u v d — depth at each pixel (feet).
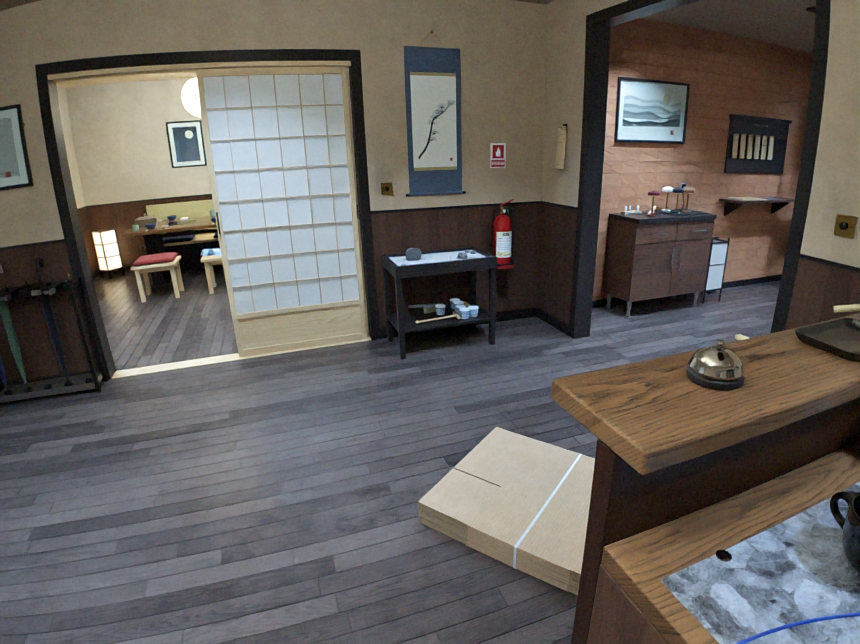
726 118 14.452
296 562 5.804
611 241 14.068
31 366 9.906
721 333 12.708
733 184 15.394
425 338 12.746
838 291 6.101
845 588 1.818
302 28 9.803
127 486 7.094
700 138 14.333
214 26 9.202
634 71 12.835
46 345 9.906
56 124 8.827
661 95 13.342
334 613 5.124
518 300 13.874
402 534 6.254
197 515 6.552
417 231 12.160
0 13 7.499
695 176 14.720
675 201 14.745
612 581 2.128
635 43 12.574
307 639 4.811
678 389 2.281
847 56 5.384
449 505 6.259
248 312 11.513
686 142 14.194
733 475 2.387
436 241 12.423
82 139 18.952
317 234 11.508
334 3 9.850
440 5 10.605
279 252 11.331
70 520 6.310
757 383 2.312
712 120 14.283
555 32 11.271
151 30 8.808
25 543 5.801
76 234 9.583
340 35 10.110
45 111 8.545
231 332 13.430
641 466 1.851
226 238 10.814
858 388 2.307
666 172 14.278
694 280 14.388
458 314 12.184
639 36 12.547
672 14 11.833
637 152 13.695
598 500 2.162
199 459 7.807
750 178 15.590
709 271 14.809
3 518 6.203
